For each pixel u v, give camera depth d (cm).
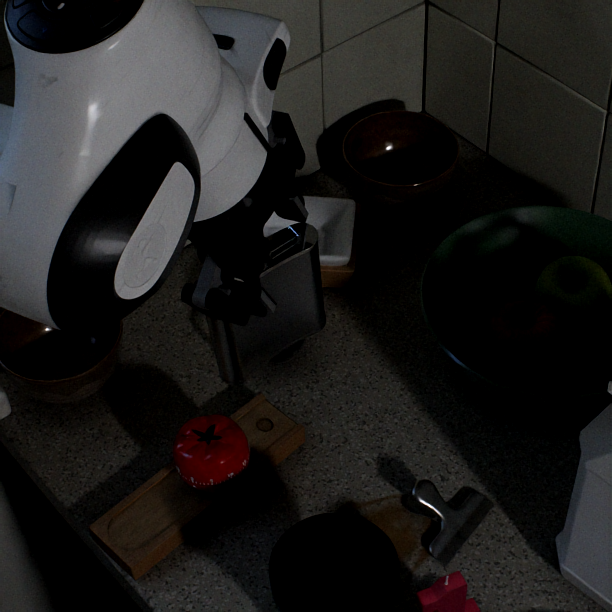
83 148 55.5
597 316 114.0
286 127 80.7
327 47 126.2
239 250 78.2
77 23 54.5
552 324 110.4
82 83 54.8
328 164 137.5
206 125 63.5
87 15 54.6
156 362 117.1
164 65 57.5
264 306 85.3
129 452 109.6
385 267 126.6
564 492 107.7
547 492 107.7
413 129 134.0
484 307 120.1
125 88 56.1
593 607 99.7
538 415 113.7
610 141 122.2
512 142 134.2
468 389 115.7
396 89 138.2
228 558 102.3
